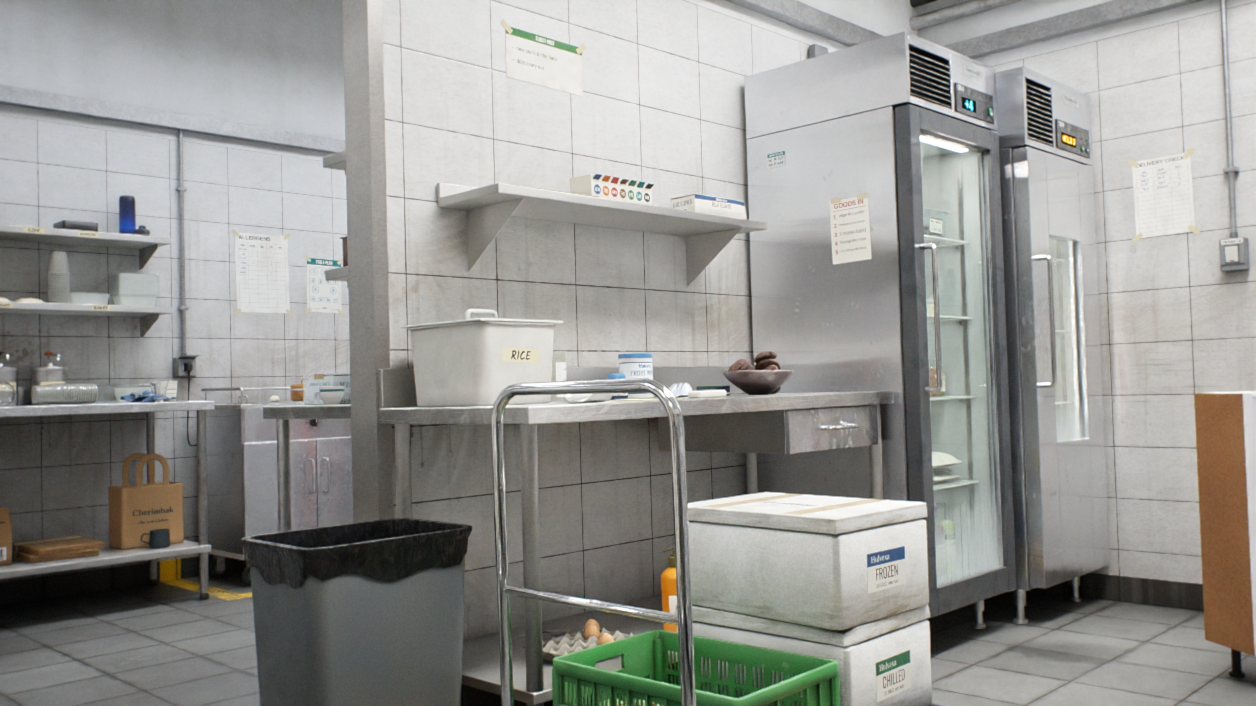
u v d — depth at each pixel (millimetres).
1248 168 3831
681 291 3564
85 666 3588
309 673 2143
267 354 5679
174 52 5393
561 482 3151
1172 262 4011
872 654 2165
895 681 2224
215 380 5473
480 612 2922
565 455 3167
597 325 3282
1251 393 2944
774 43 3994
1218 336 3900
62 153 4998
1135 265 4104
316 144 5881
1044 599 4215
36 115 4925
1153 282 4058
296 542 2411
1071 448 3921
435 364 2624
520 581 3026
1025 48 4412
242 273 5597
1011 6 4455
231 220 5569
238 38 5638
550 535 3112
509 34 3079
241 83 5639
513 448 3028
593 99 3310
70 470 4965
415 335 2674
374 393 2720
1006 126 3810
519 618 3018
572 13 3262
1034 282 3755
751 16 3900
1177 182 3997
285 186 5793
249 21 5685
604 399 2570
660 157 3518
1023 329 3770
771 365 3300
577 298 3227
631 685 2007
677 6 3610
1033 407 3744
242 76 5645
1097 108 4206
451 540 2352
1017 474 3780
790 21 4032
